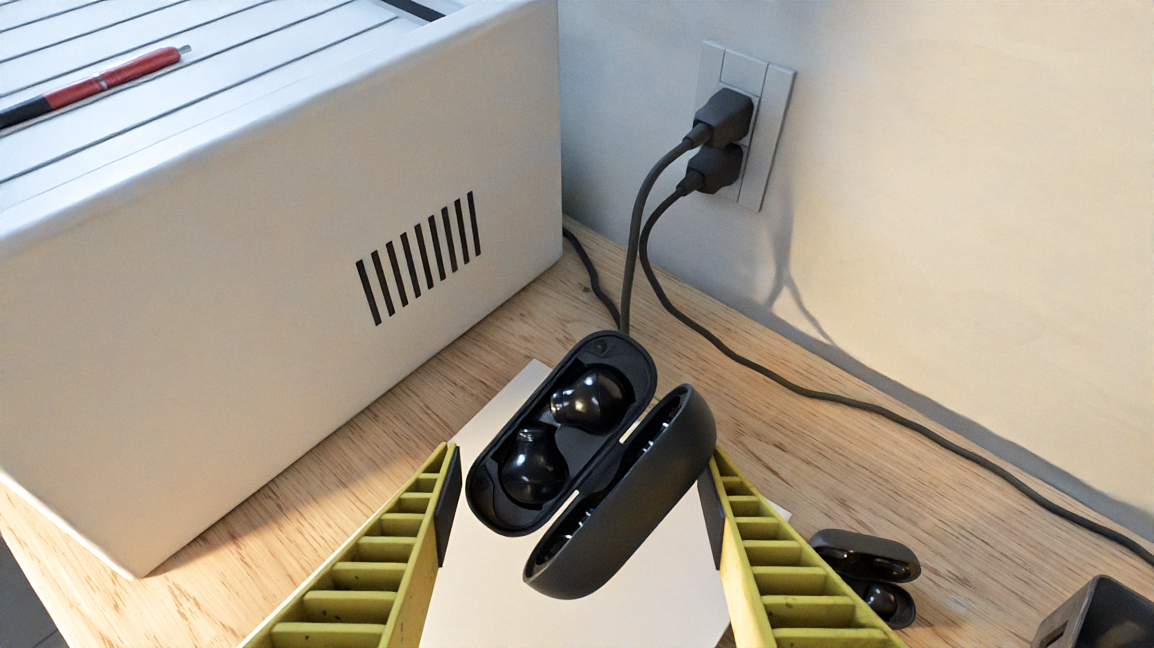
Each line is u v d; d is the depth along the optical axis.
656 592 0.404
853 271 0.510
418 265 0.478
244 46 0.456
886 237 0.475
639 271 0.621
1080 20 0.335
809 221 0.511
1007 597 0.424
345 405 0.493
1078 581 0.431
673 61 0.510
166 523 0.418
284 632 0.123
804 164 0.486
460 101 0.431
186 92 0.415
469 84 0.430
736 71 0.472
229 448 0.427
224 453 0.426
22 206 0.293
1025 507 0.465
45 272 0.295
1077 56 0.344
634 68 0.539
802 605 0.130
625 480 0.163
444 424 0.509
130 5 0.498
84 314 0.316
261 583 0.429
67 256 0.298
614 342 0.190
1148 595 0.425
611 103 0.577
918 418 0.514
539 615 0.395
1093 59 0.340
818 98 0.450
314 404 0.467
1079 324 0.420
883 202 0.462
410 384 0.534
